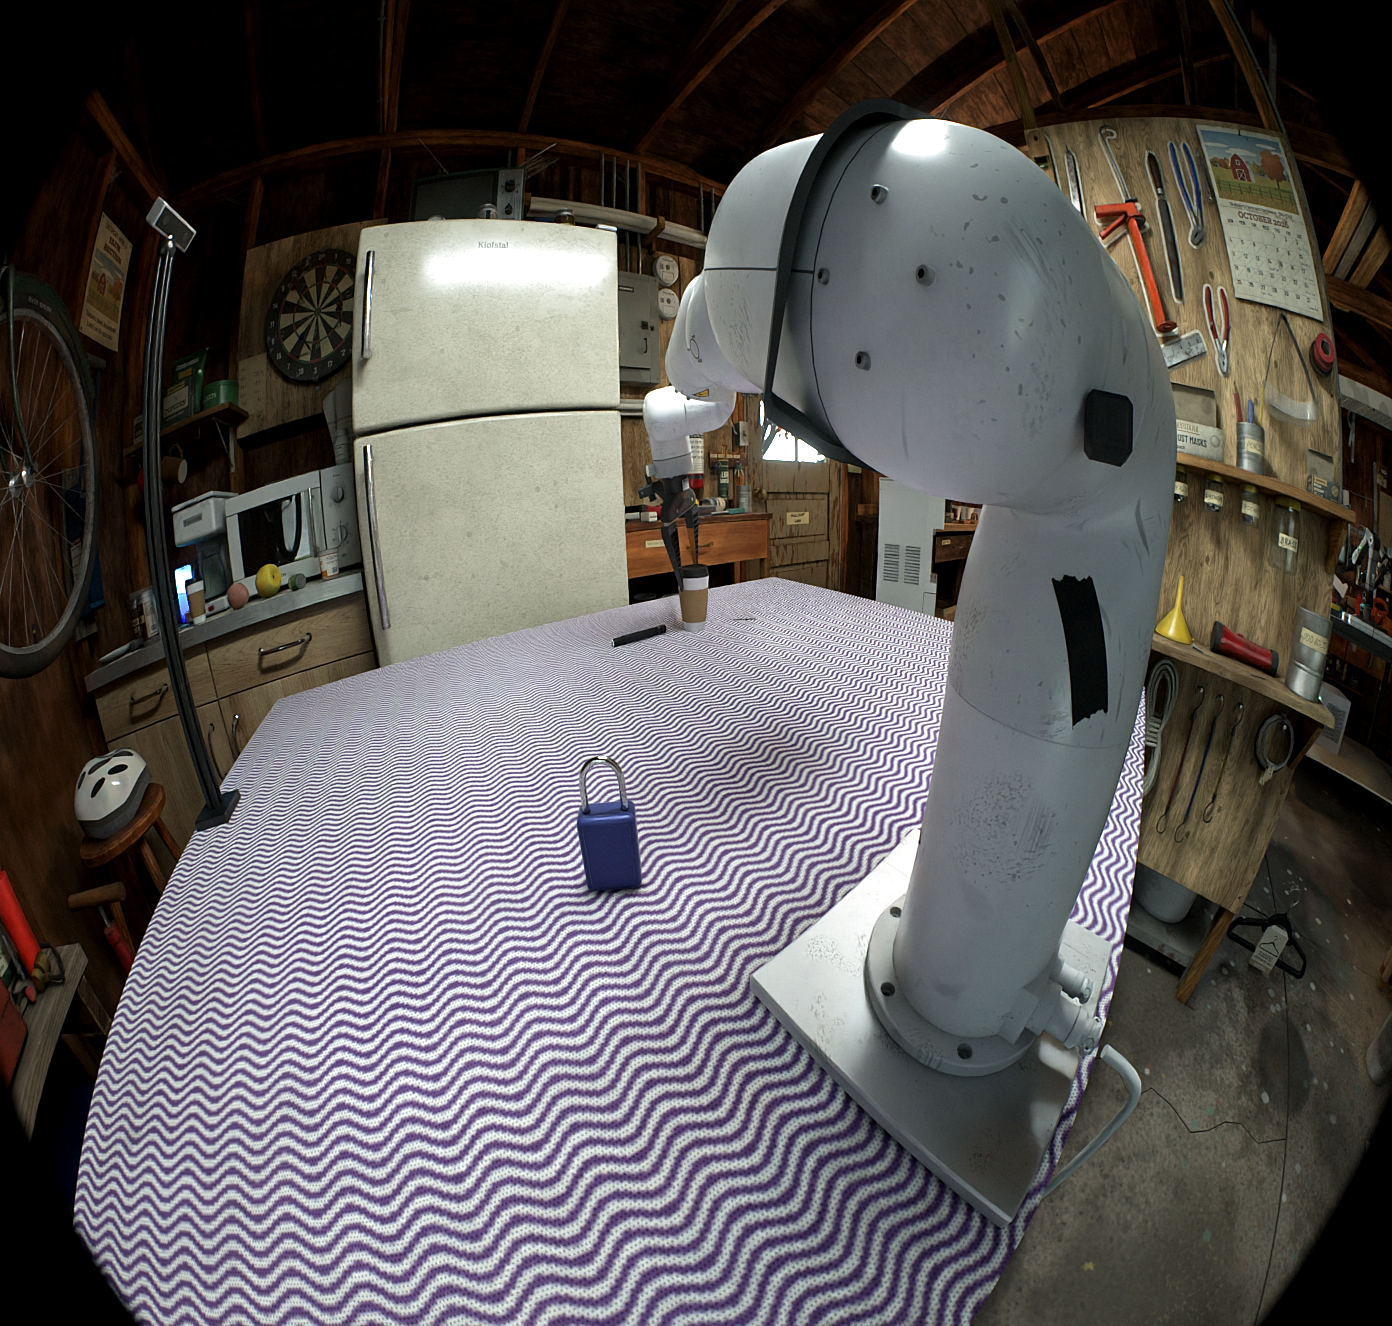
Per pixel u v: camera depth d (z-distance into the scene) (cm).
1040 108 98.3
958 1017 16.7
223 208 53.5
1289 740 32.6
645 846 35.6
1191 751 58.3
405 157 97.3
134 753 41.9
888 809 37.8
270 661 79.3
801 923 27.9
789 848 34.7
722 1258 11.0
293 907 24.6
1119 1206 27.0
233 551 76.2
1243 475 34.5
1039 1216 35.7
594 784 43.7
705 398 54.9
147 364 15.1
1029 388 6.5
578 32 84.3
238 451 91.6
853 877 31.1
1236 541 42.8
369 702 62.9
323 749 48.3
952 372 7.4
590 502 109.0
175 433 62.4
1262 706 40.2
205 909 20.4
